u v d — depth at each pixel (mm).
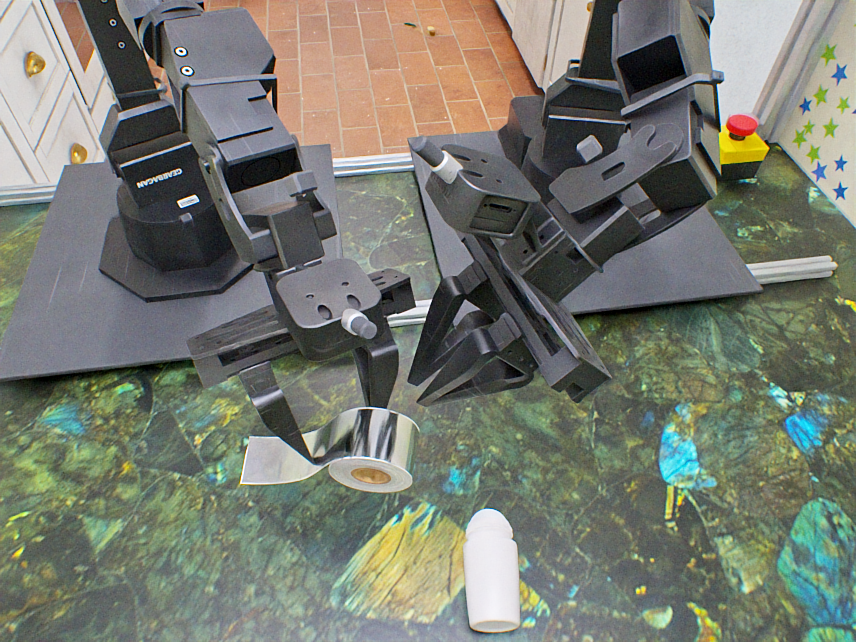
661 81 372
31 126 1658
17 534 572
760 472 623
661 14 350
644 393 683
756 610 538
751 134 892
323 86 2700
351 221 862
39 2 1781
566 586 549
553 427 653
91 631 520
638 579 554
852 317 760
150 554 562
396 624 527
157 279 735
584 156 364
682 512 595
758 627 529
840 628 530
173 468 617
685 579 554
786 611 538
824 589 550
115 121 636
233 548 566
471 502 598
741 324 750
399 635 521
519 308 372
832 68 876
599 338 732
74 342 684
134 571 552
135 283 731
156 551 564
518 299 386
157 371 693
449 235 806
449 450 634
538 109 906
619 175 349
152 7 390
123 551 563
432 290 779
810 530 585
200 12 392
